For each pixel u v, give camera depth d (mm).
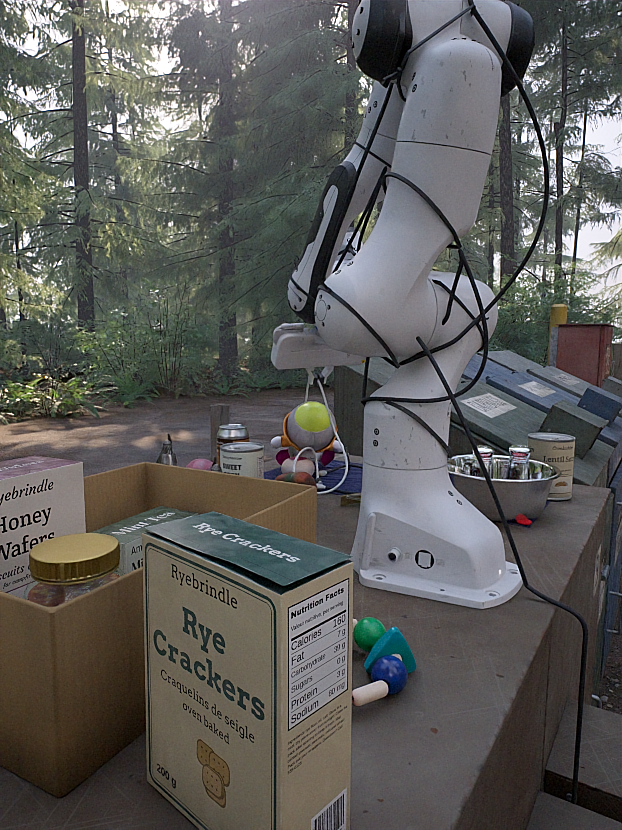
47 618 365
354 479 1248
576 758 662
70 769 384
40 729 381
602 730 792
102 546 476
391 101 781
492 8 661
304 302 935
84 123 19979
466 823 410
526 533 912
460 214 654
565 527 943
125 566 629
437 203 644
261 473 1012
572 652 876
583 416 1569
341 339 677
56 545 478
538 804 664
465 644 578
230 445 1045
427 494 714
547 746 724
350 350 694
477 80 606
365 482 756
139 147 29872
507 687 507
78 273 19291
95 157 29980
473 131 620
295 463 1174
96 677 398
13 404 9055
